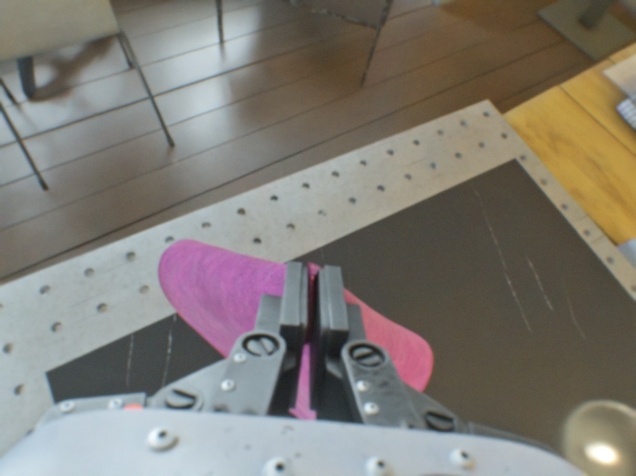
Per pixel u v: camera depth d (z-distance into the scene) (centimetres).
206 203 150.6
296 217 59.8
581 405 53.2
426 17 212.4
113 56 174.5
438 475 6.4
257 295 17.2
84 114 160.2
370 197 63.0
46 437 6.3
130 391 47.1
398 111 182.1
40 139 153.0
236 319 19.6
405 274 57.9
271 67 183.5
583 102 87.6
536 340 56.2
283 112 173.4
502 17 220.7
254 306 17.5
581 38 219.7
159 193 149.9
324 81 184.1
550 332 56.9
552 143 81.3
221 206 59.0
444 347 54.1
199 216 57.9
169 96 169.3
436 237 61.1
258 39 190.0
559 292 59.8
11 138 151.7
